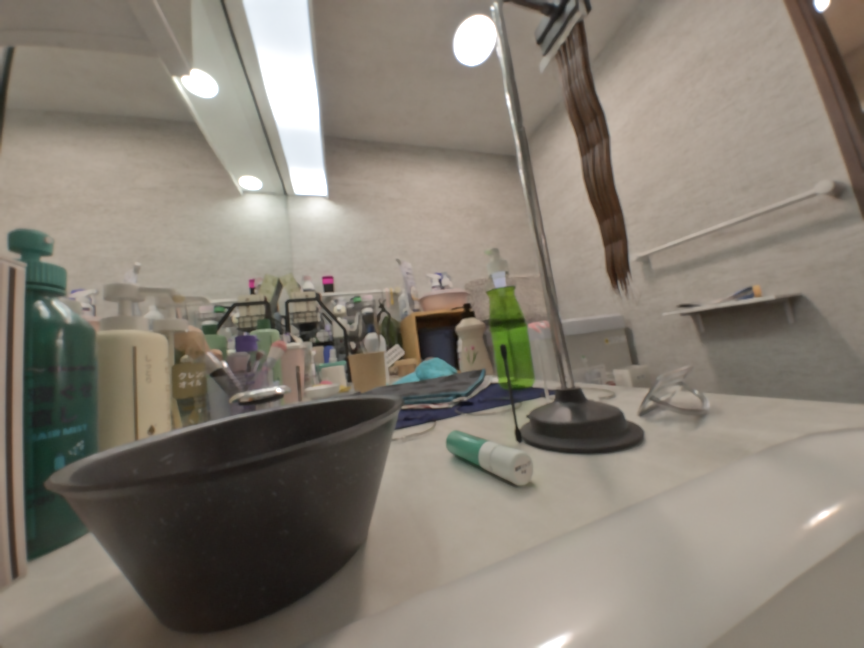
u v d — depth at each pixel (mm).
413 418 329
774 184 995
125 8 191
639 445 179
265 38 907
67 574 125
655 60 1304
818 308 928
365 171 1893
